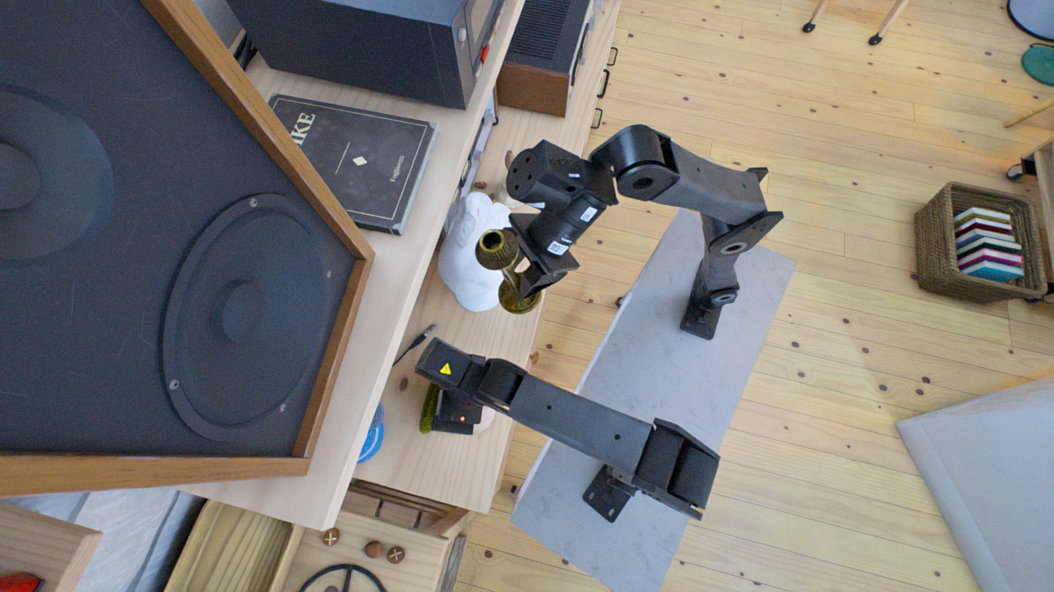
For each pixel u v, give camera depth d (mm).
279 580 742
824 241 1915
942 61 2282
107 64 195
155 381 245
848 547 1514
